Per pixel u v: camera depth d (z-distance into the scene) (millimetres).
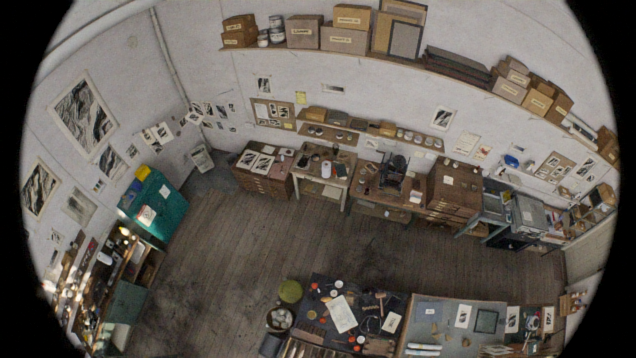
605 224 1462
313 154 3078
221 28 2148
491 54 1460
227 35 1934
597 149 1089
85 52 1249
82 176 1692
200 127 4033
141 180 2583
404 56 1735
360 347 1664
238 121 3535
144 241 2476
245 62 2522
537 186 2345
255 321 2522
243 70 2638
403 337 1694
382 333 1740
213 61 2611
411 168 3155
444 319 1745
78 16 108
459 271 2842
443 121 2322
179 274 2860
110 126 2034
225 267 3009
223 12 1954
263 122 3348
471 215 2615
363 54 1756
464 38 1481
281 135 3501
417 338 1660
